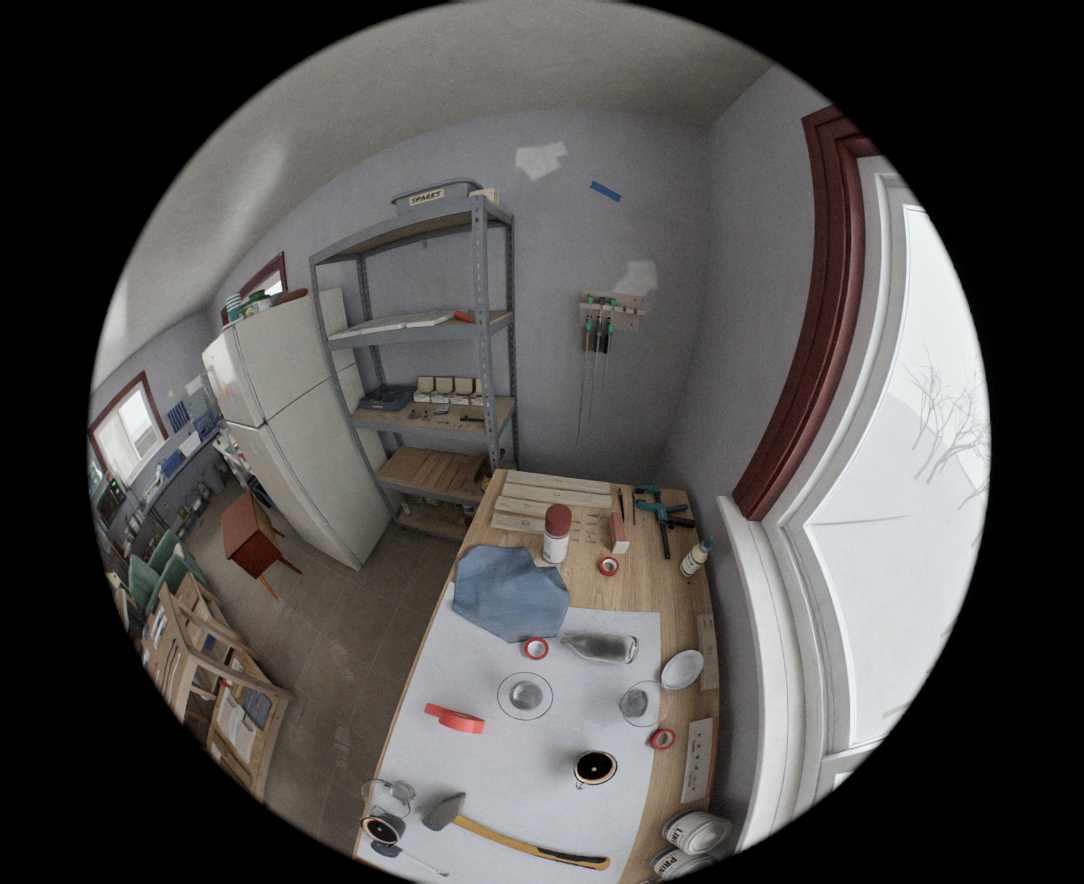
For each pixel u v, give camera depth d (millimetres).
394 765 195
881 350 155
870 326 157
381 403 1190
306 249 882
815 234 185
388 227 585
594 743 294
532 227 824
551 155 600
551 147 573
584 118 450
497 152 605
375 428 1149
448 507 1818
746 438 590
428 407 1229
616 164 585
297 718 423
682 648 461
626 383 1169
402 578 1410
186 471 1203
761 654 262
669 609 557
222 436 1430
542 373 1221
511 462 1571
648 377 1127
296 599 1085
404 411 1201
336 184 634
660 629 515
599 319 932
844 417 268
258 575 909
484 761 254
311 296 796
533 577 610
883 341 144
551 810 147
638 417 1260
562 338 1102
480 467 1462
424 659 446
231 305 479
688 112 270
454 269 973
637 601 588
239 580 977
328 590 1221
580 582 646
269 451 742
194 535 1017
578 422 1345
